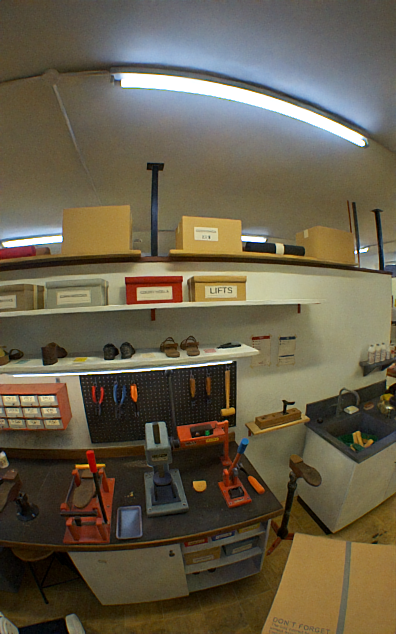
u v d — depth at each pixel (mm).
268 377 1576
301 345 1629
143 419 1347
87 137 906
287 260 1532
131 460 1299
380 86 524
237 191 1724
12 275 1087
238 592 940
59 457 1216
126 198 1741
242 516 870
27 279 1117
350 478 1192
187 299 1381
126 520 826
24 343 1140
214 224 1297
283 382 1615
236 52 500
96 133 891
